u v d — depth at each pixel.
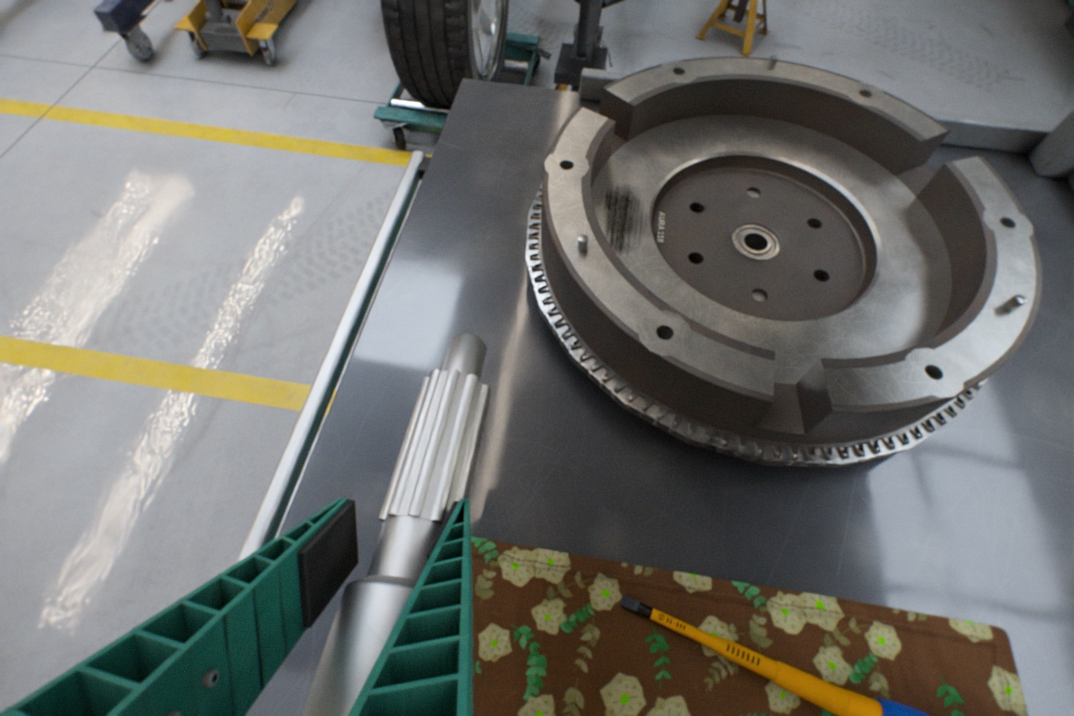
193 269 1.483
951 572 0.268
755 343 0.289
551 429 0.301
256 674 0.115
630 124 0.360
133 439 1.228
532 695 0.235
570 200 0.302
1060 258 0.378
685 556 0.268
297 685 0.236
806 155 0.369
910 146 0.344
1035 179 0.420
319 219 1.591
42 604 1.051
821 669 0.244
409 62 1.469
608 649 0.246
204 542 1.118
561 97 0.457
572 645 0.246
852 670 0.244
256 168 1.696
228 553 1.108
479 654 0.243
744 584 0.261
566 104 0.452
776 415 0.267
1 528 1.121
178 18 2.120
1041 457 0.300
